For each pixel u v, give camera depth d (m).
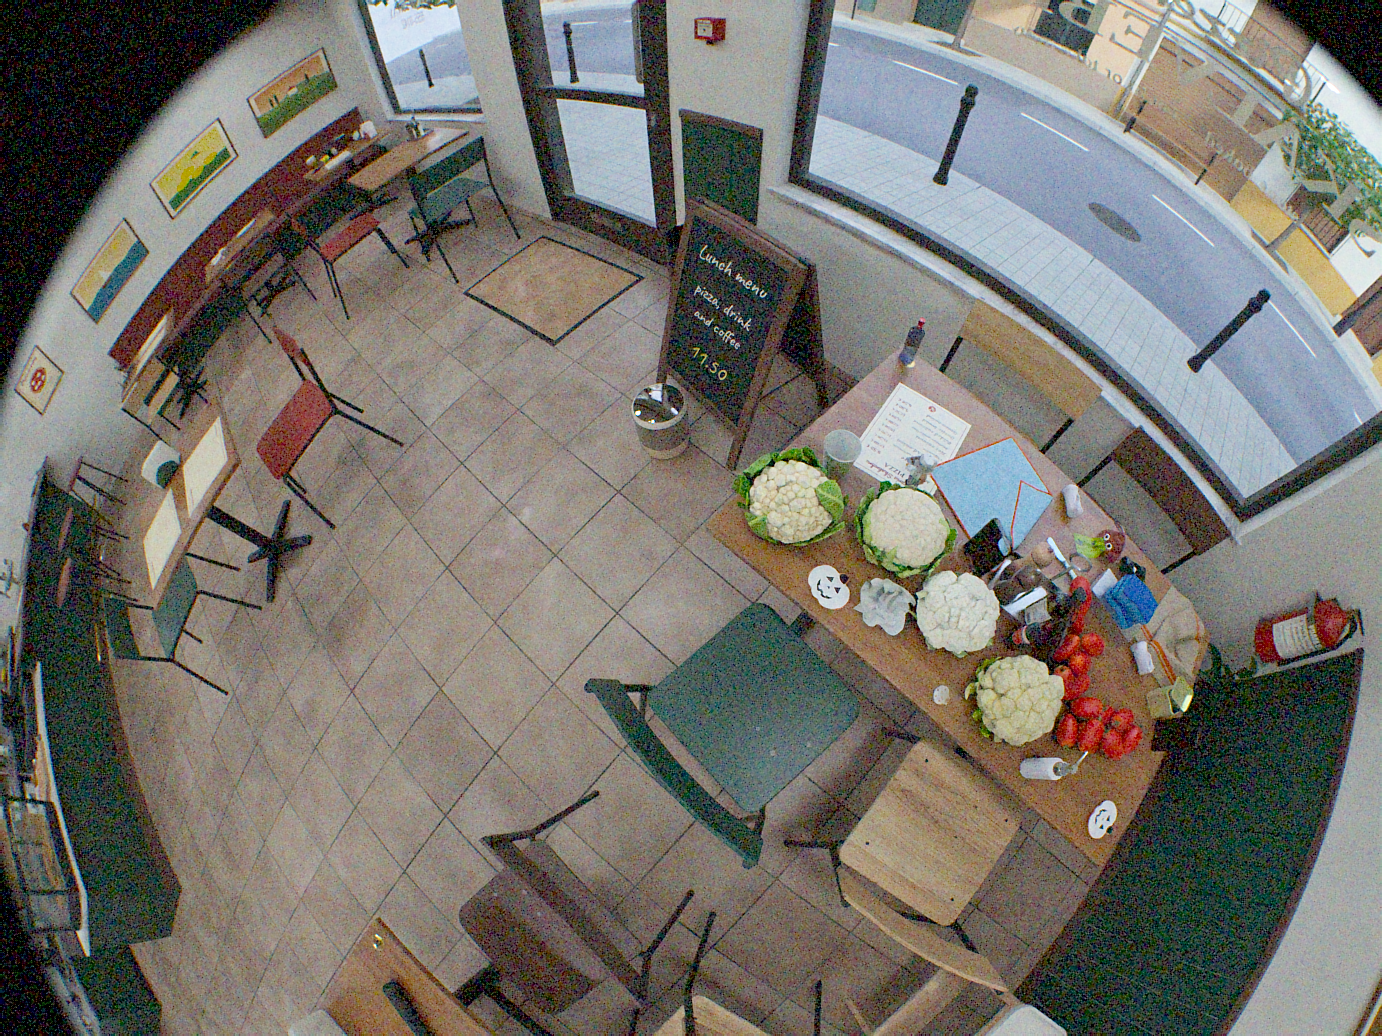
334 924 1.405
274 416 1.905
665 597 1.815
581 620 1.777
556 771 1.657
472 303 2.103
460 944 1.470
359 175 1.509
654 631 1.787
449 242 2.240
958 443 1.175
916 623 1.067
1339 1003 0.365
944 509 1.131
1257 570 1.215
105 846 0.753
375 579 1.752
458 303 2.103
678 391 1.718
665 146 1.416
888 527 0.973
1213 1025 0.695
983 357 1.525
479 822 1.590
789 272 1.171
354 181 1.491
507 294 2.115
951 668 1.050
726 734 1.281
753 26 0.758
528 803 1.623
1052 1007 1.316
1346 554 0.842
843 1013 1.520
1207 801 1.375
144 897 0.897
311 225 2.167
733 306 1.394
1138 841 1.604
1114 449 1.314
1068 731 0.986
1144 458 1.259
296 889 1.411
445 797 1.597
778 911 1.602
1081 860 1.689
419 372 1.988
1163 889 1.295
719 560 1.857
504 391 1.975
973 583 0.982
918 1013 1.278
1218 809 1.293
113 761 1.135
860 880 1.641
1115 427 1.341
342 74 1.132
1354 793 0.722
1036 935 1.615
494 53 1.066
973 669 1.053
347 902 1.441
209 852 1.350
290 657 1.643
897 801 1.269
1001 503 1.143
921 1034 1.505
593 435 1.943
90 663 1.180
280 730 1.567
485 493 1.861
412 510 1.827
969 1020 1.523
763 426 1.994
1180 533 1.421
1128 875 1.520
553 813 1.624
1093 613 1.104
